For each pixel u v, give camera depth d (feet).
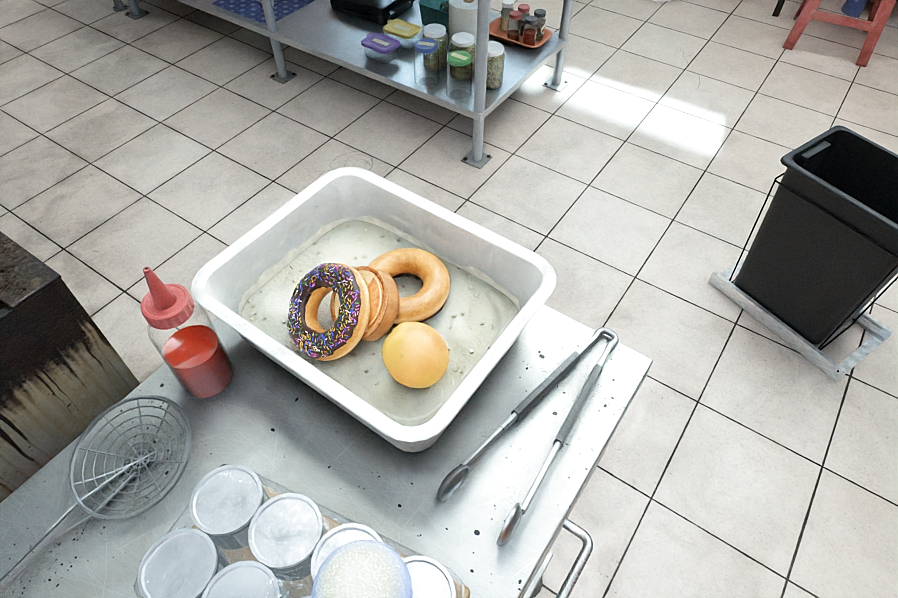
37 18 10.146
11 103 8.538
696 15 10.216
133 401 2.156
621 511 4.849
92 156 7.770
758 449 5.190
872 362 5.758
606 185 7.407
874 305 6.203
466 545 1.839
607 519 4.808
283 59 8.759
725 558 4.619
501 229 6.914
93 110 8.428
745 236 6.842
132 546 1.837
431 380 1.935
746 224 6.967
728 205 7.175
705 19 10.126
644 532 4.744
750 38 9.718
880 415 5.398
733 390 5.562
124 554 1.822
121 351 5.838
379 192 2.433
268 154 7.797
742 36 9.759
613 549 4.662
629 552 4.647
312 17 8.660
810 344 5.704
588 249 6.712
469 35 7.342
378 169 7.603
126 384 2.358
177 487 1.954
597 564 4.591
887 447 5.202
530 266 2.162
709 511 4.849
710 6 10.426
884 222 4.582
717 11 10.309
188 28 9.926
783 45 9.508
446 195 7.288
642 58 9.322
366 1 8.457
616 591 4.470
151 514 1.899
